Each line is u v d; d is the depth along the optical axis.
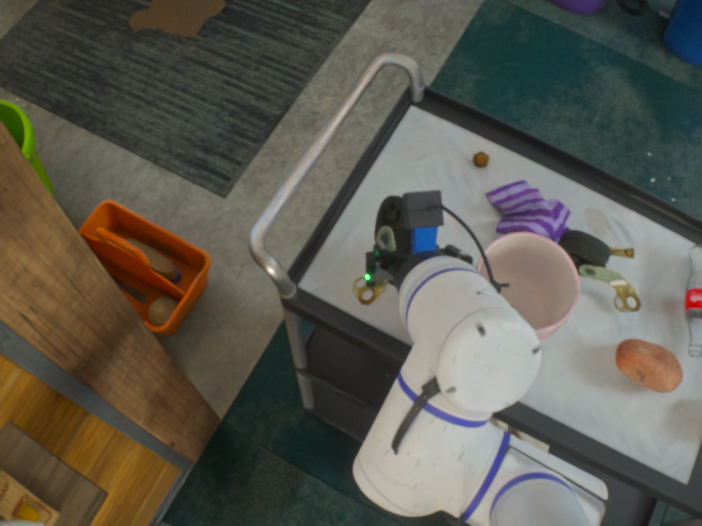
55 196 1.992
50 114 2.130
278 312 1.847
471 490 0.601
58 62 2.222
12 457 0.764
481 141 1.075
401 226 0.871
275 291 1.873
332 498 1.635
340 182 2.029
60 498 0.746
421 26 2.320
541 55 2.280
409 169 1.048
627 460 0.859
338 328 0.912
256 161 2.056
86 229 1.812
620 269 0.982
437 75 2.221
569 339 0.933
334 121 0.978
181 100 2.146
